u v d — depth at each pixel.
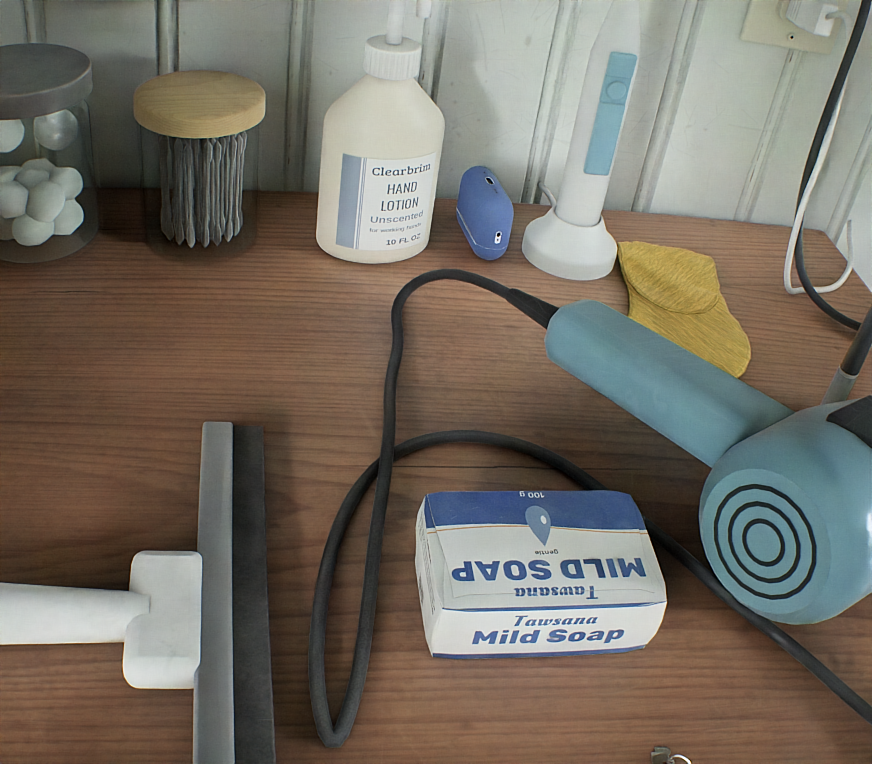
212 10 0.542
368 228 0.541
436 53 0.581
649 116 0.621
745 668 0.373
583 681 0.360
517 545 0.365
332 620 0.369
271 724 0.320
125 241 0.553
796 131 0.638
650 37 0.582
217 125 0.484
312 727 0.332
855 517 0.329
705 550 0.382
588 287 0.573
